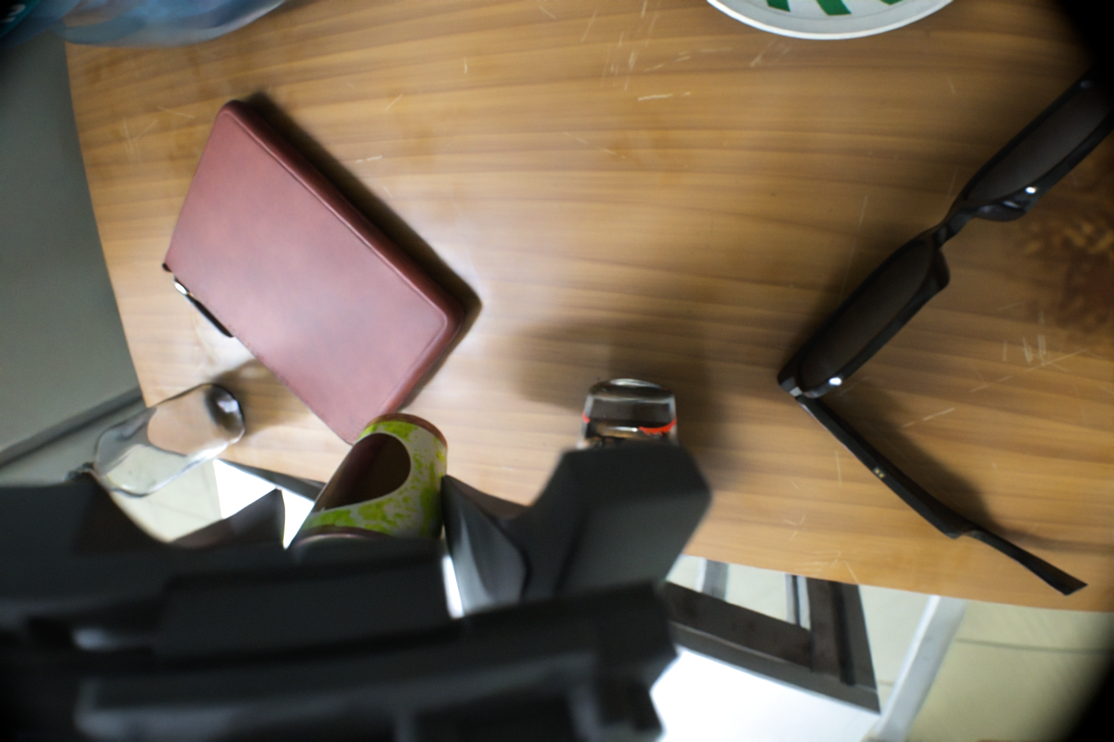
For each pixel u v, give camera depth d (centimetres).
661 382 22.2
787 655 31.6
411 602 5.8
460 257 23.1
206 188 24.5
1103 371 16.5
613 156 19.6
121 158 27.5
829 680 30.1
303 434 30.3
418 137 21.8
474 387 25.3
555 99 19.5
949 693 104.9
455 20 19.6
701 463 23.0
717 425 22.1
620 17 17.8
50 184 36.2
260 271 25.2
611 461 7.7
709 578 85.2
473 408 25.8
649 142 19.1
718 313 20.5
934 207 16.8
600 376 23.0
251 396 30.6
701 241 19.7
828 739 30.0
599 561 8.1
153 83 25.0
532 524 9.3
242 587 5.5
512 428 25.5
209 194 24.6
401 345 24.1
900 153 16.6
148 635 5.9
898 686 108.1
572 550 7.8
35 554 5.2
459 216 22.4
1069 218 15.4
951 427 19.1
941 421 19.1
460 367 25.2
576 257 21.5
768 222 18.7
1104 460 17.4
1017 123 15.1
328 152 23.3
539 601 6.6
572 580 8.3
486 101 20.4
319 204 22.8
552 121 19.9
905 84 15.8
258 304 26.0
